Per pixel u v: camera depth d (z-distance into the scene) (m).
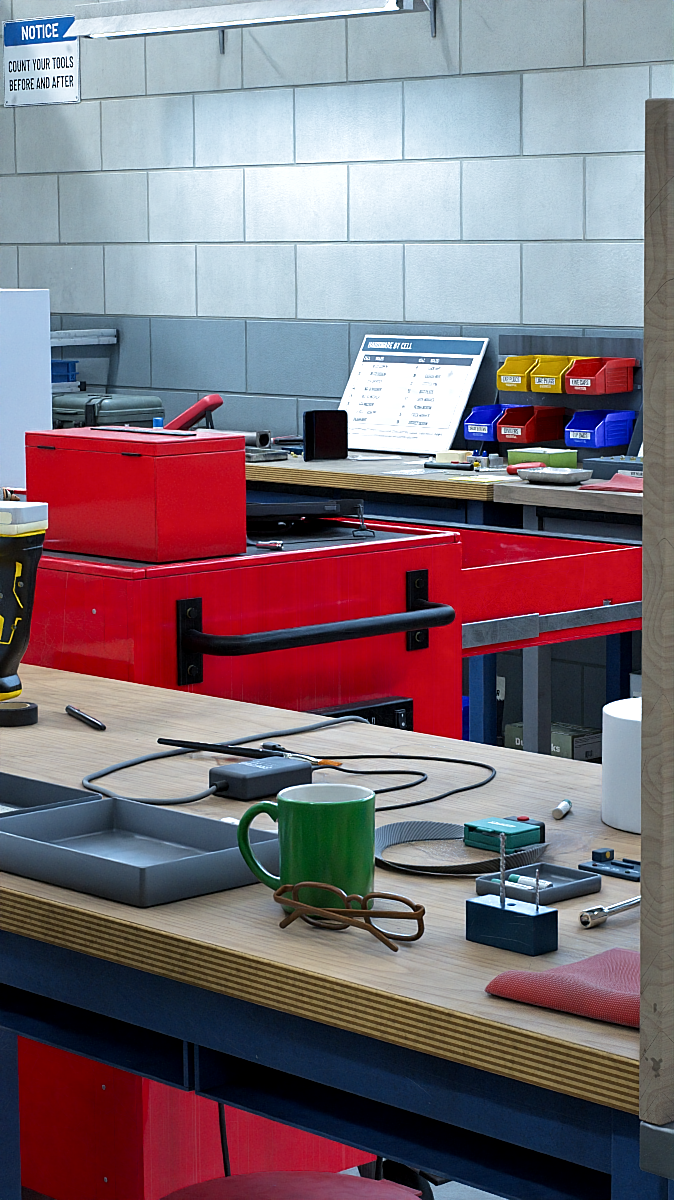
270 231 7.373
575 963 2.050
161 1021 2.271
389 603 3.771
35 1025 2.481
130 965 2.211
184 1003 2.247
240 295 7.485
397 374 6.976
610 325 6.542
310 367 7.311
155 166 7.691
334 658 3.708
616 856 2.424
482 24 6.747
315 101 7.200
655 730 1.662
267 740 2.995
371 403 6.998
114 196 7.833
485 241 6.809
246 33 7.367
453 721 3.879
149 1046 2.414
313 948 2.119
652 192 1.623
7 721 3.088
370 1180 3.032
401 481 6.247
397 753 2.914
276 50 7.289
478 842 2.458
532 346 6.664
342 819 2.194
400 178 7.001
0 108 8.178
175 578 3.503
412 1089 2.060
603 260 6.538
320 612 3.683
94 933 2.242
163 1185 3.580
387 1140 2.158
